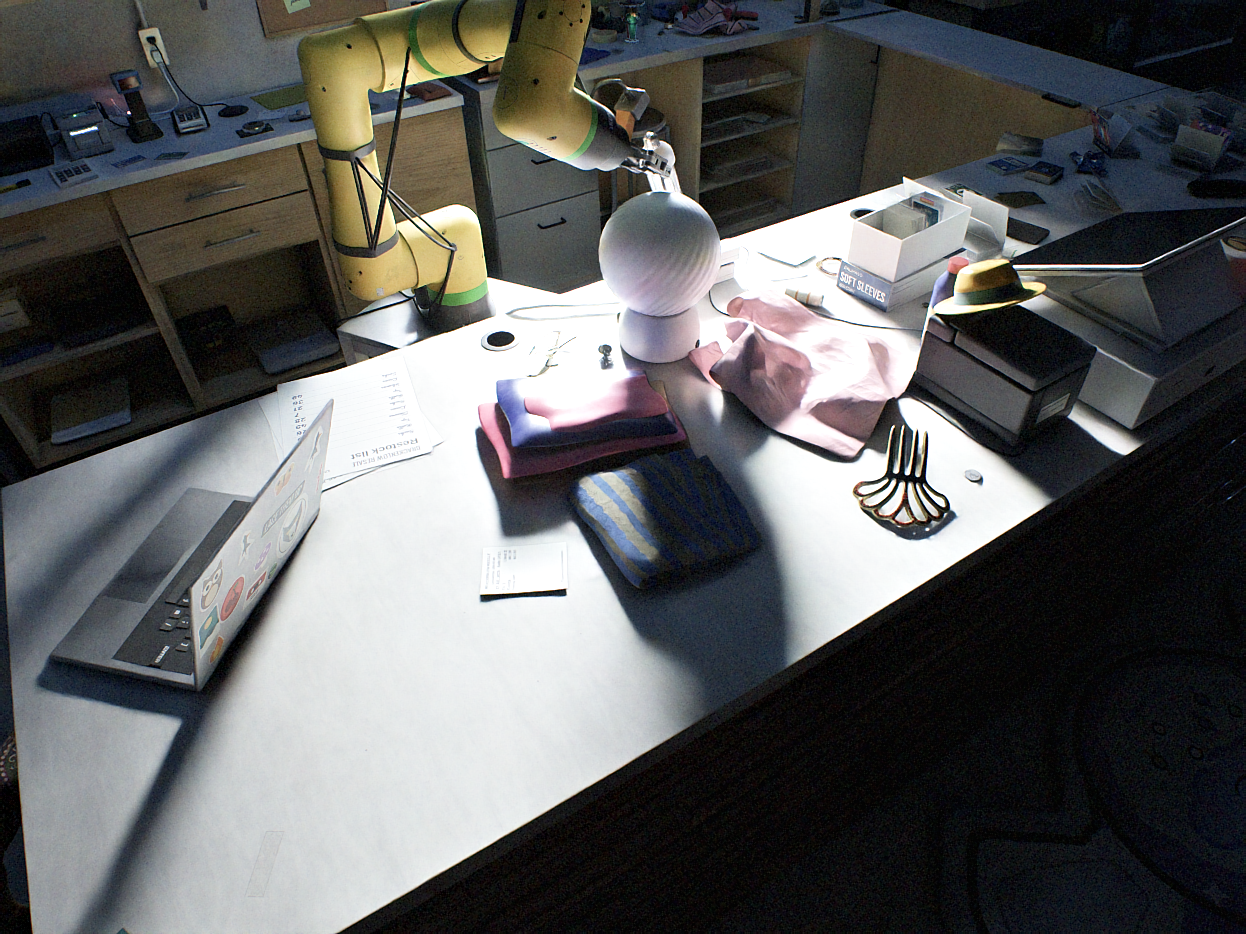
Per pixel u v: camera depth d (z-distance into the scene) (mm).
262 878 761
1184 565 2031
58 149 2298
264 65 2587
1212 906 1510
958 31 2971
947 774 1756
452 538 1092
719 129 3189
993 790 1724
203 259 2379
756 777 1138
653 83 3231
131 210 2198
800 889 1586
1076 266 1206
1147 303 1207
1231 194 1845
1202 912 1503
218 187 2290
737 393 1261
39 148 2249
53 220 2105
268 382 2741
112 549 1090
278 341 2839
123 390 2693
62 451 2496
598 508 1087
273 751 862
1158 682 1891
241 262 2886
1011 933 1496
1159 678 1900
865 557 1048
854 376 1280
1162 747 1766
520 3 1088
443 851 779
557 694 909
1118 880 1558
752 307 1440
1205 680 1889
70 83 2325
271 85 2632
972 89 3051
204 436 1269
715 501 1103
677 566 1012
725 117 3205
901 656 1191
